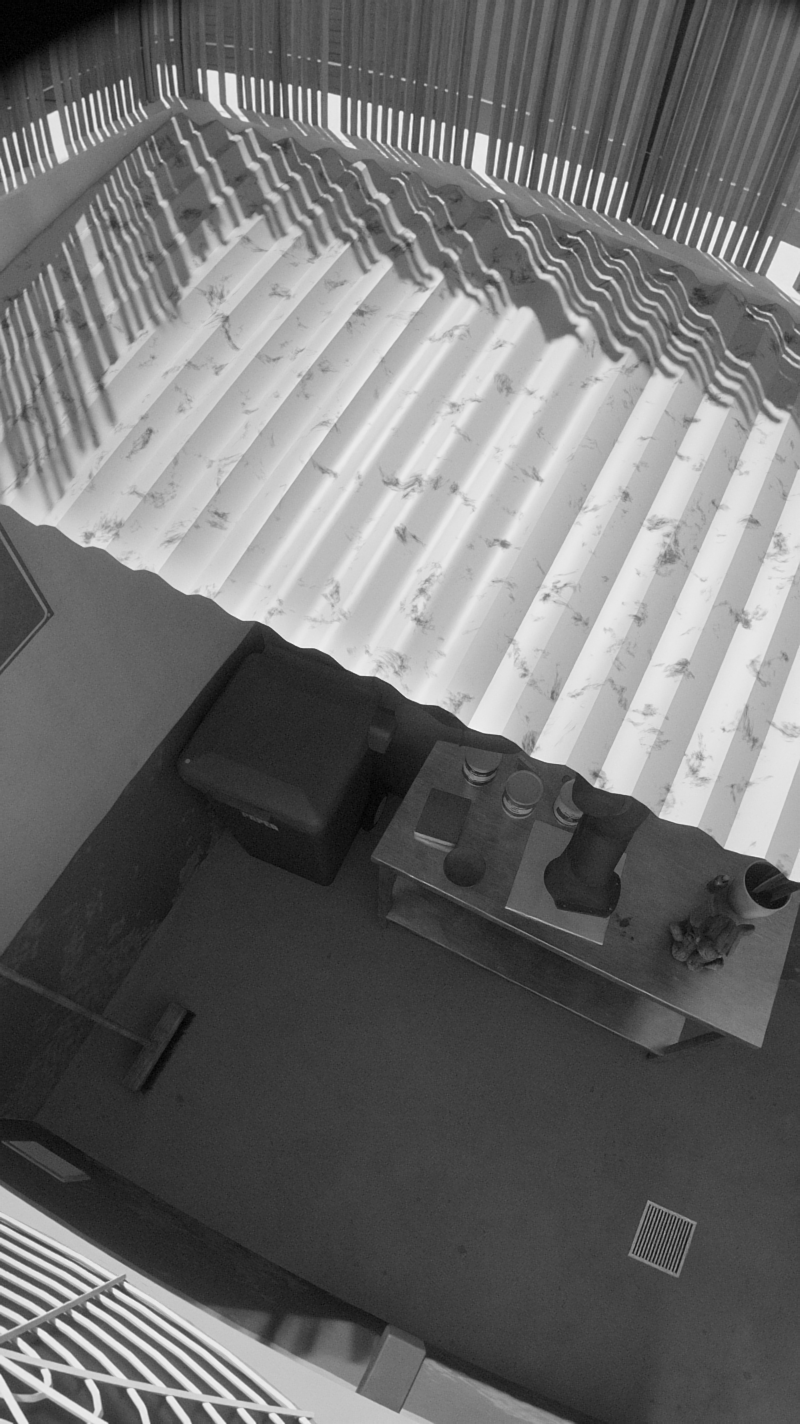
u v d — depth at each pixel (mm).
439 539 874
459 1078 2621
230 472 875
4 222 946
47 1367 253
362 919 2837
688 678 820
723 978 2021
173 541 846
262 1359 411
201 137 1079
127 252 991
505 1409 1845
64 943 2102
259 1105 2498
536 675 814
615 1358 2264
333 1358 1621
